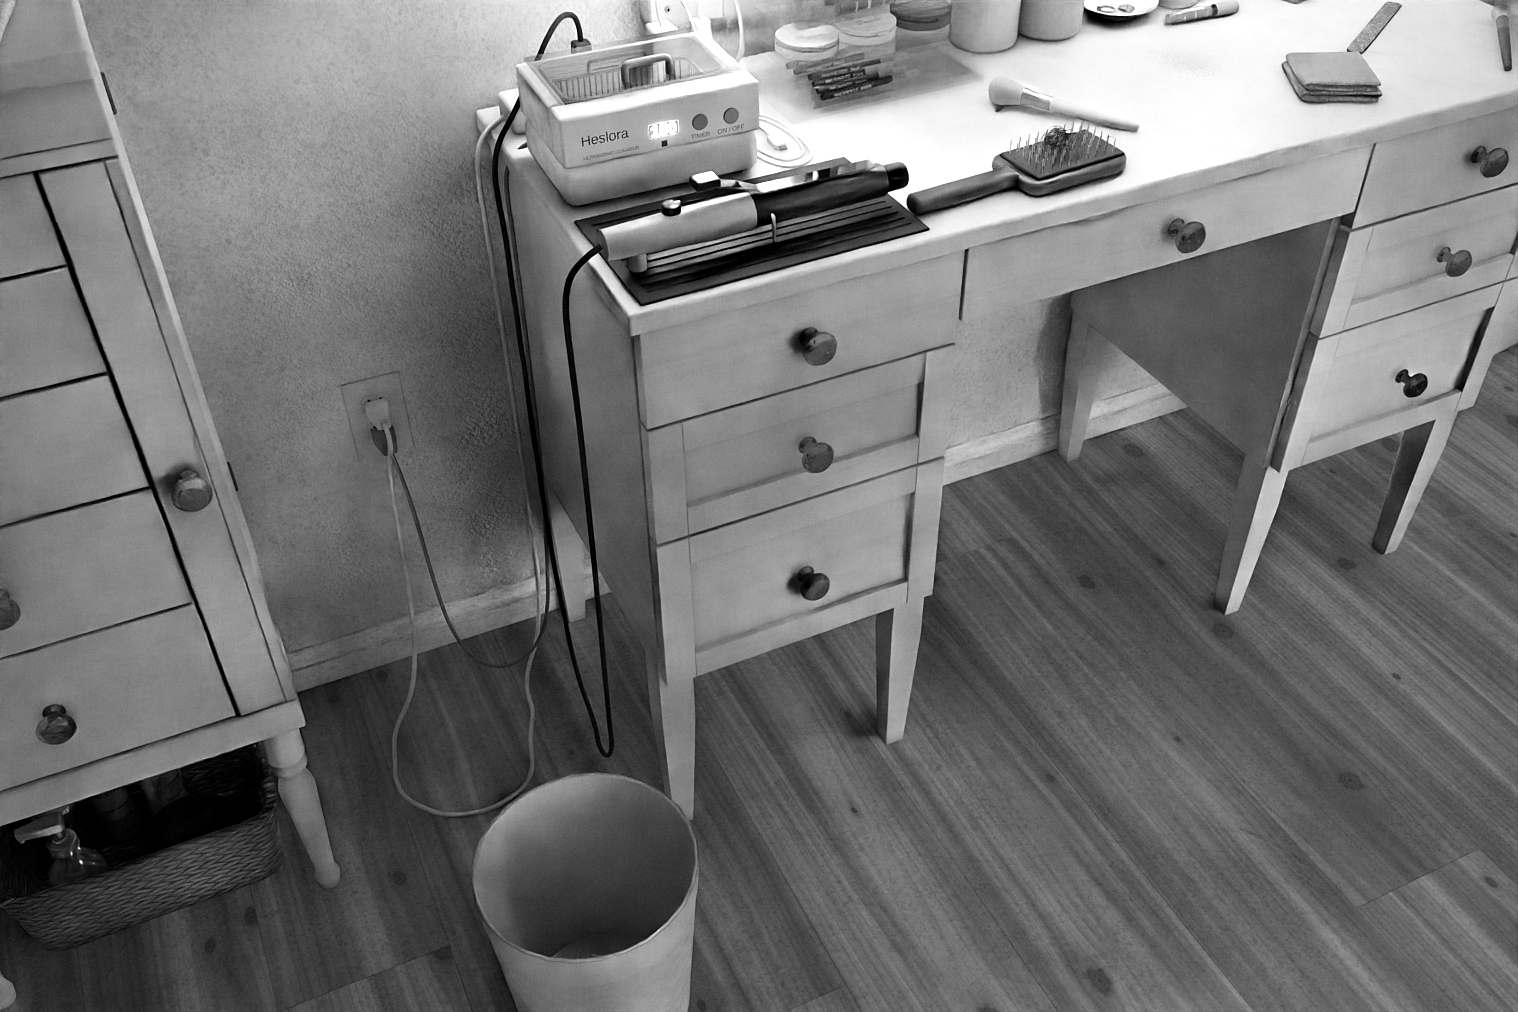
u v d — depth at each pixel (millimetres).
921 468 1492
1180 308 1860
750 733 1837
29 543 1216
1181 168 1397
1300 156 1442
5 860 1579
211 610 1333
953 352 1411
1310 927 1607
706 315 1236
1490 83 1541
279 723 1453
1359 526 2135
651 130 1318
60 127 1026
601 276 1252
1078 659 1931
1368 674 1904
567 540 1891
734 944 1599
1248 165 1417
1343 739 1818
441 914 1633
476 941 1606
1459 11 1699
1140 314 1943
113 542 1250
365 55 1446
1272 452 1791
